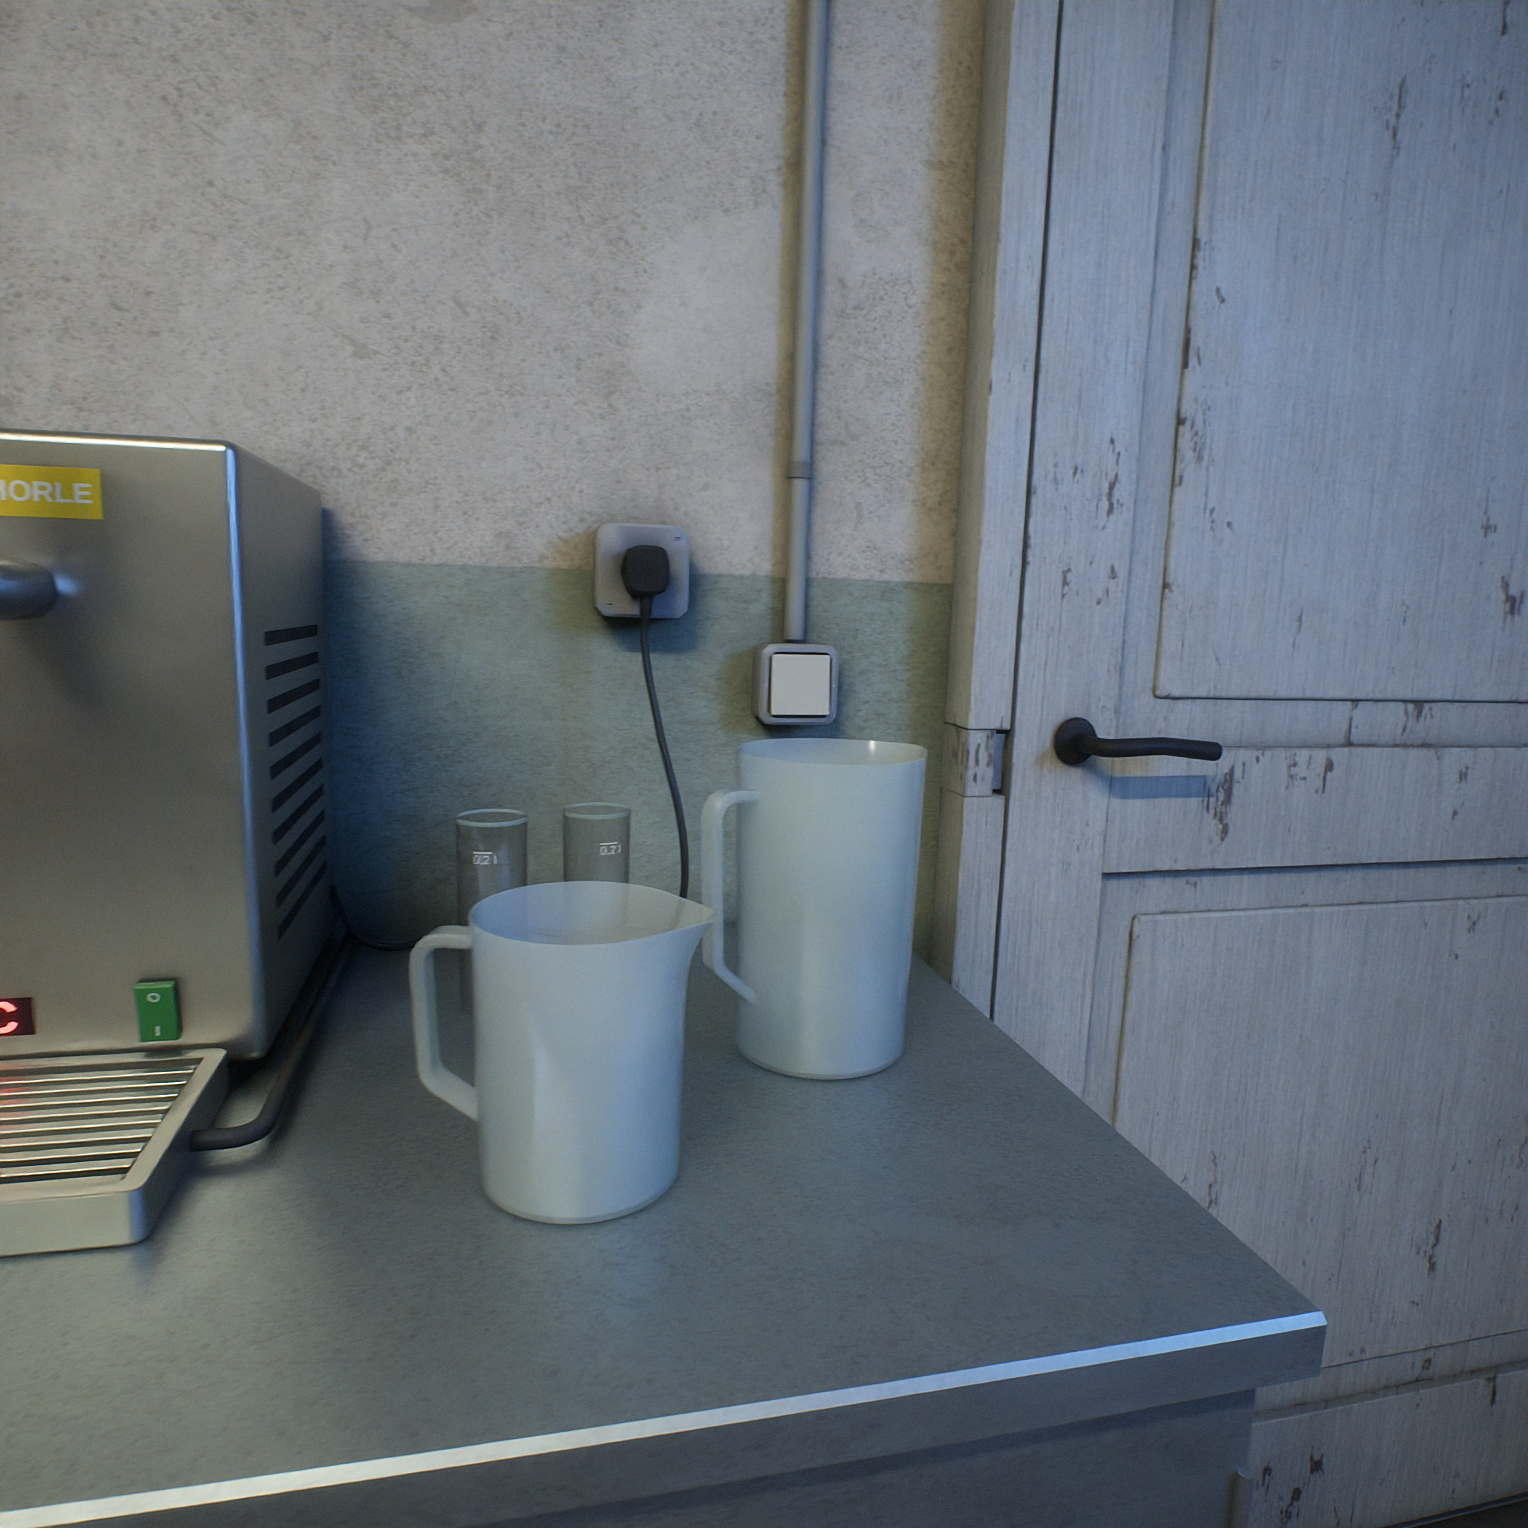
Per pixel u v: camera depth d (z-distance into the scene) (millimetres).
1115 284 958
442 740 942
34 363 820
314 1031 709
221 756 621
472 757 951
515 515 926
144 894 623
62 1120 561
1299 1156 1196
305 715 790
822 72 906
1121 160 940
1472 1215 1279
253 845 636
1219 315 997
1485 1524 1346
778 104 920
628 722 979
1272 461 1037
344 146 846
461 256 881
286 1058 661
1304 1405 1271
